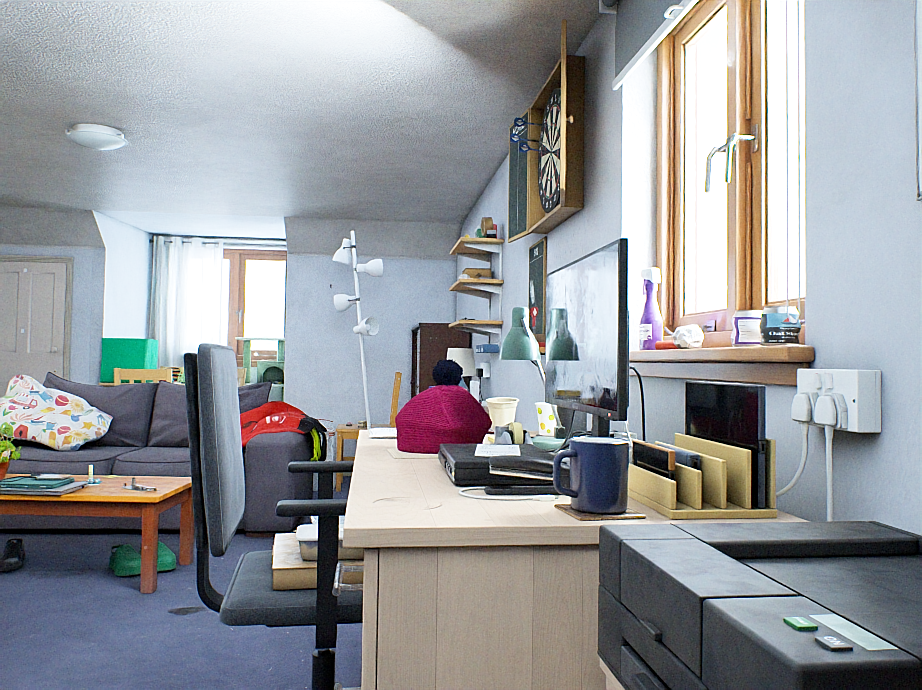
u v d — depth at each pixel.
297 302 6.075
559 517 0.991
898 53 0.997
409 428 1.634
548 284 1.761
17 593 2.925
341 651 2.406
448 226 5.954
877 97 1.039
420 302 6.195
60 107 3.294
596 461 0.989
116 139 3.589
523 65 2.759
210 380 1.478
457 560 0.936
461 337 5.198
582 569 0.954
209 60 2.753
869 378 1.018
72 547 3.648
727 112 1.699
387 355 6.148
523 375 3.433
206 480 1.471
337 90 3.045
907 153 0.978
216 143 3.821
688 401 1.236
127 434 4.362
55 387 4.489
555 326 1.686
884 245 1.020
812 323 1.185
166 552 3.284
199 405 1.488
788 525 0.891
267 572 1.674
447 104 3.192
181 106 3.263
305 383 6.061
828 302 1.144
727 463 1.058
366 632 0.920
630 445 1.583
